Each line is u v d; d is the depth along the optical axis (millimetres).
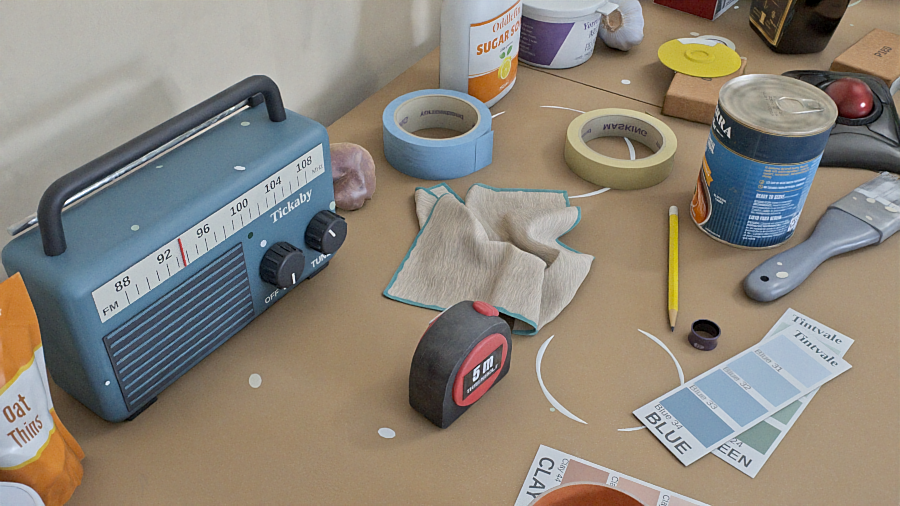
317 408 569
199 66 689
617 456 545
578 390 585
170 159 561
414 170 765
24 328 459
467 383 540
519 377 593
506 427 560
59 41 571
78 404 568
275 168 569
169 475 528
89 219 512
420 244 691
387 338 619
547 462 539
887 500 525
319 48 817
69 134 604
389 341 616
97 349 502
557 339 621
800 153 643
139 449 542
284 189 584
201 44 683
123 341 513
